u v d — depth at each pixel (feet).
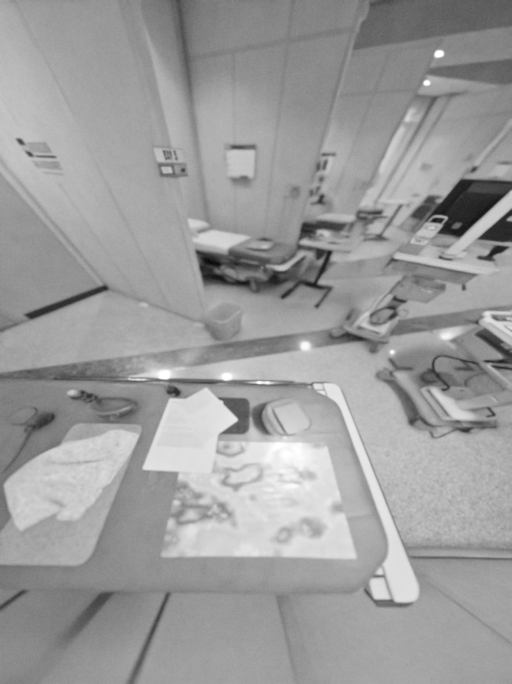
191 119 7.461
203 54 6.104
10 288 5.929
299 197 8.025
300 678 1.260
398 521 3.135
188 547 1.447
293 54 5.362
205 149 8.189
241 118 6.898
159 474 1.780
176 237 4.019
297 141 6.717
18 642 1.454
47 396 2.331
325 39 4.969
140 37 1.995
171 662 1.346
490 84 11.465
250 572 1.366
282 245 7.547
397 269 4.162
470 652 1.450
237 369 5.356
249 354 5.784
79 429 2.047
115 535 1.485
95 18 2.000
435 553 2.764
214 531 1.513
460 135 13.094
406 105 8.648
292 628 1.602
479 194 2.978
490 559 2.677
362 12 4.510
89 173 3.708
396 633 1.588
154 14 5.317
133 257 5.434
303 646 1.461
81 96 2.667
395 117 9.028
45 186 4.671
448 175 14.126
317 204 11.978
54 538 1.459
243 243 7.621
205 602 1.859
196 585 1.325
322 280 9.602
